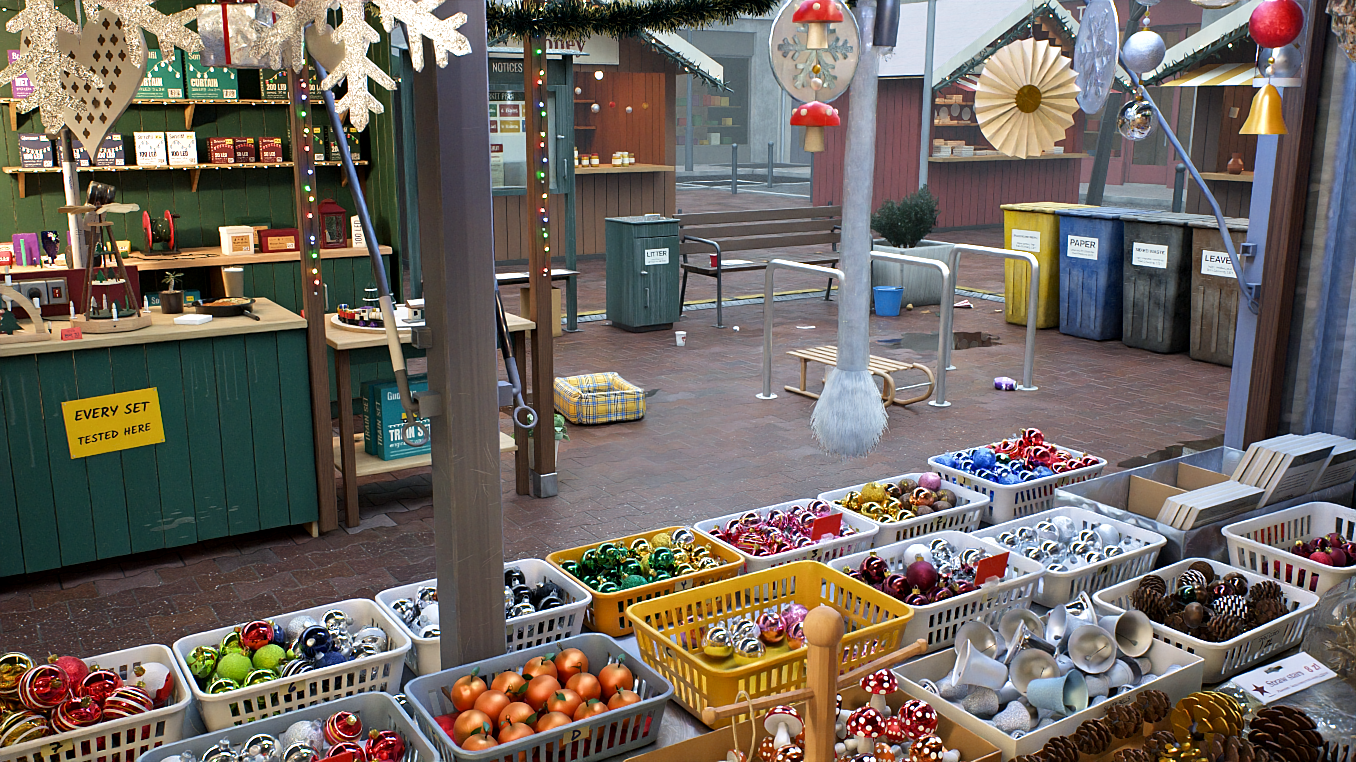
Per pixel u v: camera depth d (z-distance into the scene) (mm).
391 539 4517
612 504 4915
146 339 4025
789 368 7493
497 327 1328
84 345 3924
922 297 9845
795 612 1490
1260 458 1783
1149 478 2002
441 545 1314
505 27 2476
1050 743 1131
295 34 703
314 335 4336
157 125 5969
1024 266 8828
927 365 7587
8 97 5597
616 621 1602
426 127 1202
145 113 5929
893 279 9738
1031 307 6843
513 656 1330
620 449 5707
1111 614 1472
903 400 6548
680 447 5742
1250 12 10738
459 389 1249
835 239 9955
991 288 10848
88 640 3651
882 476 5297
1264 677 1281
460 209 1211
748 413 6384
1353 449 1850
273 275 5916
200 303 4463
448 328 1229
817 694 606
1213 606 1532
